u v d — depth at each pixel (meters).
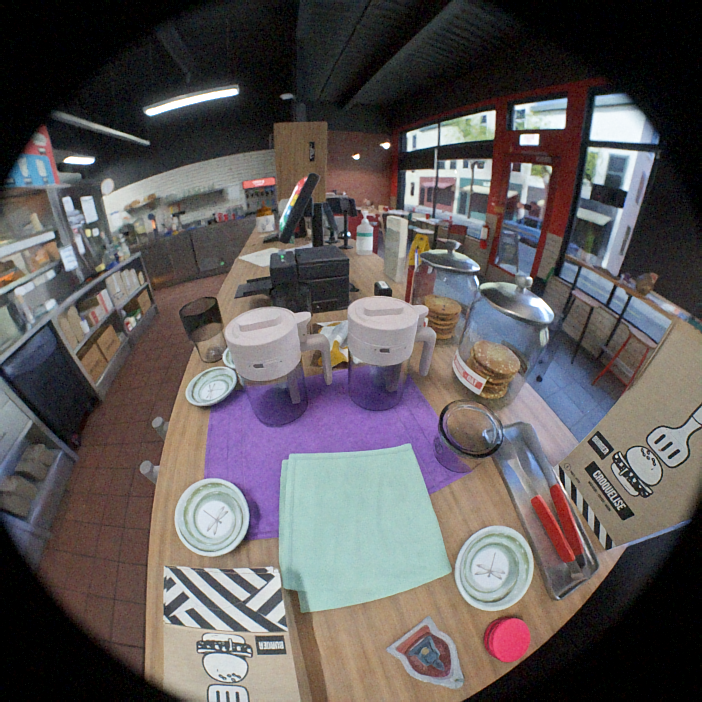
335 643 0.120
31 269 1.067
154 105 1.306
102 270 1.546
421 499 0.241
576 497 0.197
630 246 1.208
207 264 3.548
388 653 0.110
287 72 2.231
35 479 0.607
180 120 2.252
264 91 2.388
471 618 0.126
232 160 3.082
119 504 0.828
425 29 1.090
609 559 0.120
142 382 1.641
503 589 0.138
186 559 0.171
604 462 0.164
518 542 0.171
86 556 0.527
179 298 3.035
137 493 0.915
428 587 0.163
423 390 0.390
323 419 0.344
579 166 1.391
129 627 0.362
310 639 0.122
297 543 0.204
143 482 0.979
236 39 1.279
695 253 0.604
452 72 2.126
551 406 1.419
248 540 0.204
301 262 0.518
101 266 1.574
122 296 1.846
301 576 0.174
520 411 0.341
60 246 1.092
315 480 0.265
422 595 0.157
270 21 1.076
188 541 0.175
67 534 0.562
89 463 0.965
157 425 0.336
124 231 2.791
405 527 0.218
